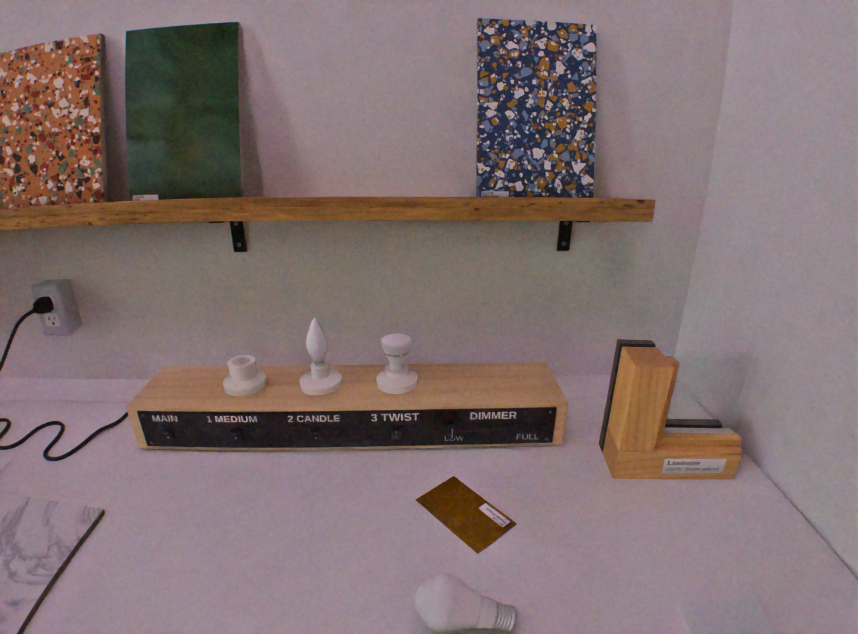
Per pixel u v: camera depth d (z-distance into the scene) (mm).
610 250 916
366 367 854
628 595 523
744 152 761
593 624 490
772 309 708
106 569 531
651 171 860
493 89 761
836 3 522
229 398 751
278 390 777
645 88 803
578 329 978
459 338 973
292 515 639
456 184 854
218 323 935
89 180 750
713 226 863
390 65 773
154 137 748
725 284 830
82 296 898
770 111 689
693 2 748
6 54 700
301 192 846
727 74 789
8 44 705
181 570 542
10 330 917
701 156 852
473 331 969
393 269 910
